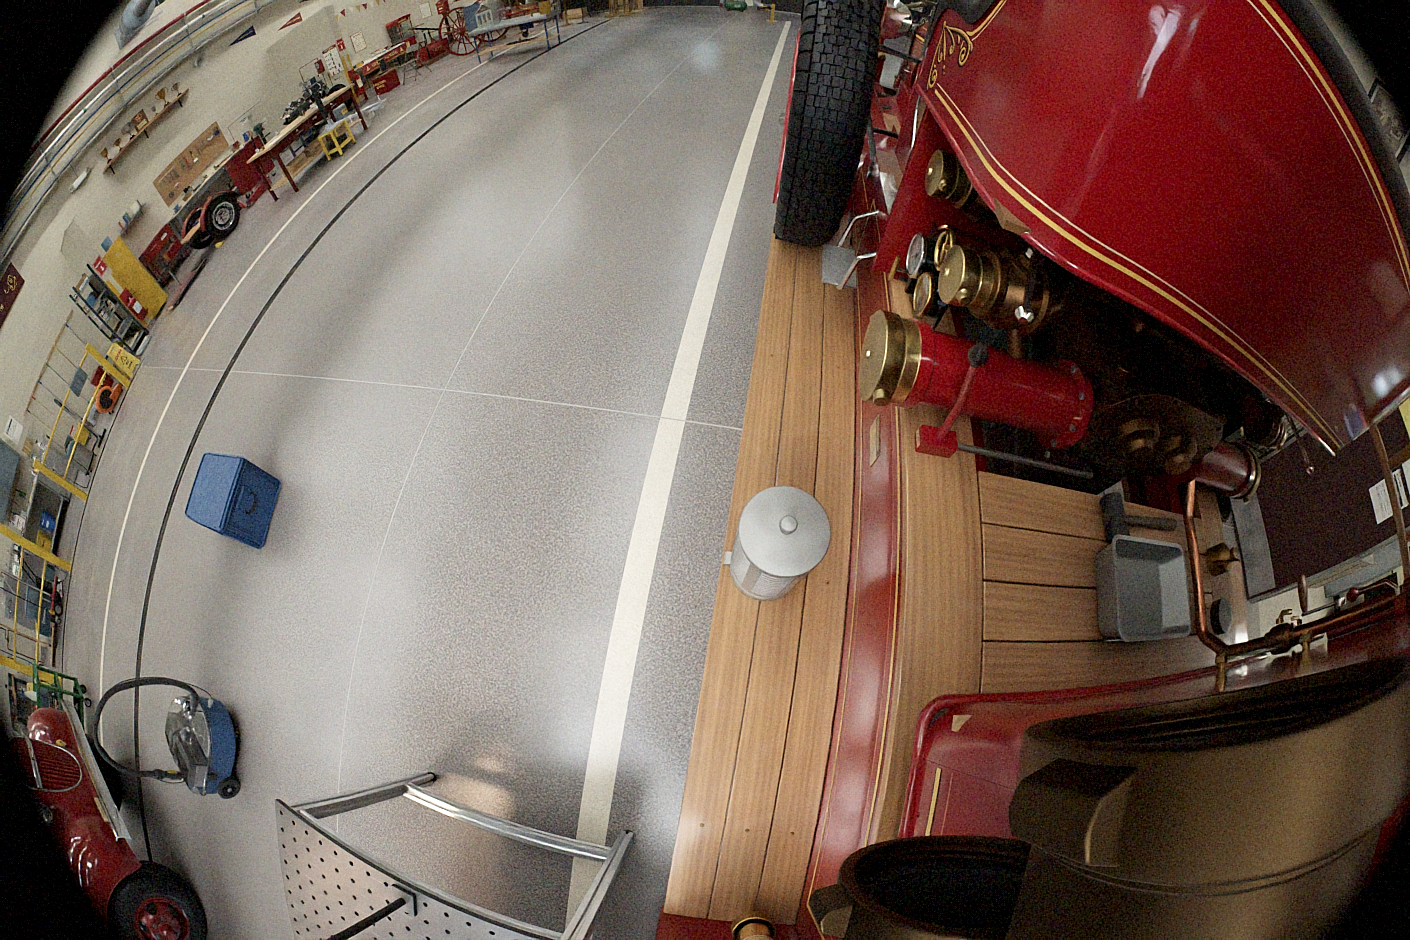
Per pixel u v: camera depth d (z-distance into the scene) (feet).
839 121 2.656
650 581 4.990
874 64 2.329
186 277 8.999
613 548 5.129
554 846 3.105
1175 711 0.367
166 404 5.829
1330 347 0.588
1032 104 0.849
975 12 0.960
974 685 1.950
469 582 4.842
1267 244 0.560
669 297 6.809
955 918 0.588
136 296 6.093
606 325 6.529
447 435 5.661
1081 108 0.701
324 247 7.991
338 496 5.170
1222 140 0.424
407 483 5.327
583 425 5.789
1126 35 0.407
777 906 2.288
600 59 13.662
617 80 11.946
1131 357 1.950
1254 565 4.697
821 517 2.519
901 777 1.760
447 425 5.728
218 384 6.097
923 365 2.181
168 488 4.821
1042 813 0.205
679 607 4.882
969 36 1.111
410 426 5.704
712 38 15.549
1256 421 1.739
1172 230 0.791
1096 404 2.141
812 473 3.778
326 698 3.940
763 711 2.976
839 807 2.308
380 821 3.353
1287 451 3.915
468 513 5.206
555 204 8.020
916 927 0.387
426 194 8.620
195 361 6.468
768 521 2.478
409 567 4.848
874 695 2.329
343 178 10.008
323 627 4.349
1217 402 2.456
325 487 5.212
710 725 2.921
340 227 8.359
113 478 4.575
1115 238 0.938
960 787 1.143
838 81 2.420
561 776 3.992
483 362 6.203
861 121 2.650
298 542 4.804
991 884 0.590
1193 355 1.866
